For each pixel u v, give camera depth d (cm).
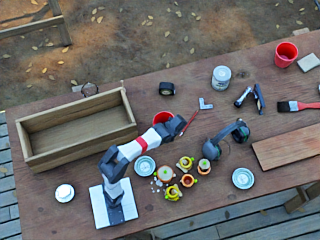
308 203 276.0
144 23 335.4
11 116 217.2
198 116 216.3
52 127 211.0
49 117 201.9
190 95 221.4
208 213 273.5
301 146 207.2
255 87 213.7
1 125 300.3
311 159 206.5
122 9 341.3
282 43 222.9
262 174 203.5
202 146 202.5
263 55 231.1
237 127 191.1
